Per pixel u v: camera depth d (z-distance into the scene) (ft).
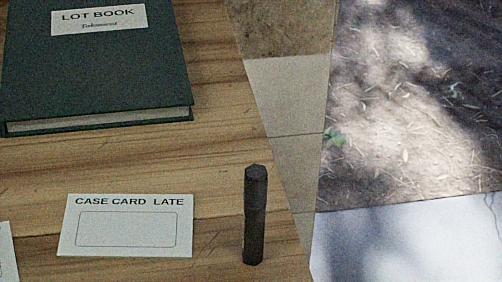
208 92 3.231
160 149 2.961
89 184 2.809
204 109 3.147
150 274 2.506
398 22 8.805
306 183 5.421
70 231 2.620
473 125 7.450
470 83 7.970
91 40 3.357
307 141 5.202
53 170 2.859
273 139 5.144
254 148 2.978
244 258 2.535
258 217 2.416
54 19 3.477
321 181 6.822
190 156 2.935
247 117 3.116
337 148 7.154
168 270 2.521
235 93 3.230
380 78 7.983
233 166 2.900
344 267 6.090
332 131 7.315
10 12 3.536
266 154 2.954
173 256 2.553
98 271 2.508
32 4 3.577
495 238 6.343
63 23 3.453
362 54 8.298
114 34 3.394
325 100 5.028
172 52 3.299
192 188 2.808
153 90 3.099
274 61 4.787
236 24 4.566
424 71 8.105
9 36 3.373
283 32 4.656
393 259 6.160
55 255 2.552
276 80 4.873
